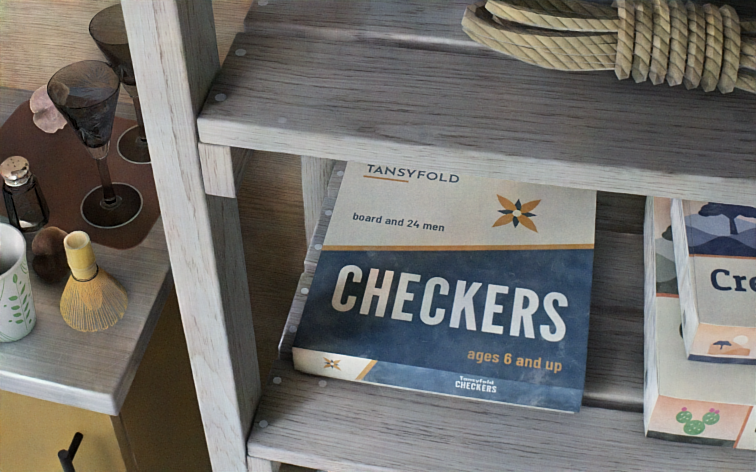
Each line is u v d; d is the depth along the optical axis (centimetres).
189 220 79.7
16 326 107.2
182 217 79.7
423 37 78.3
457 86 73.4
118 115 136.0
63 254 113.4
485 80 73.6
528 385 93.6
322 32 80.5
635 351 99.6
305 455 95.0
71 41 136.1
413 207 112.5
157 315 113.0
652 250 102.6
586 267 103.3
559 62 70.1
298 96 74.3
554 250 105.5
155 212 121.5
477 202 112.0
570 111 70.2
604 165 65.9
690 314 89.9
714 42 66.8
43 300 112.7
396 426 96.4
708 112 68.6
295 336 100.6
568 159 66.7
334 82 75.1
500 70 74.3
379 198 114.0
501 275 103.8
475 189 113.6
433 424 96.1
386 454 94.1
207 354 89.4
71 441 115.1
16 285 104.0
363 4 82.2
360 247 108.8
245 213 145.7
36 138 133.6
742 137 66.3
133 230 119.5
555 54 70.0
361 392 99.9
